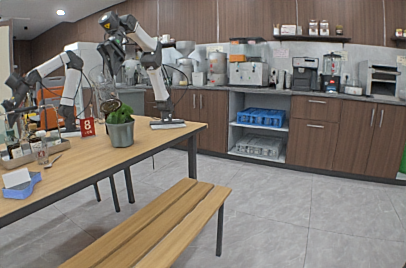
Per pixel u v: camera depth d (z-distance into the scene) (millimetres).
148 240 720
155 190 1887
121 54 725
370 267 874
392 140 1599
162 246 693
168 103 1133
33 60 6087
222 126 2468
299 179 2036
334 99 1818
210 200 997
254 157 2382
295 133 2080
